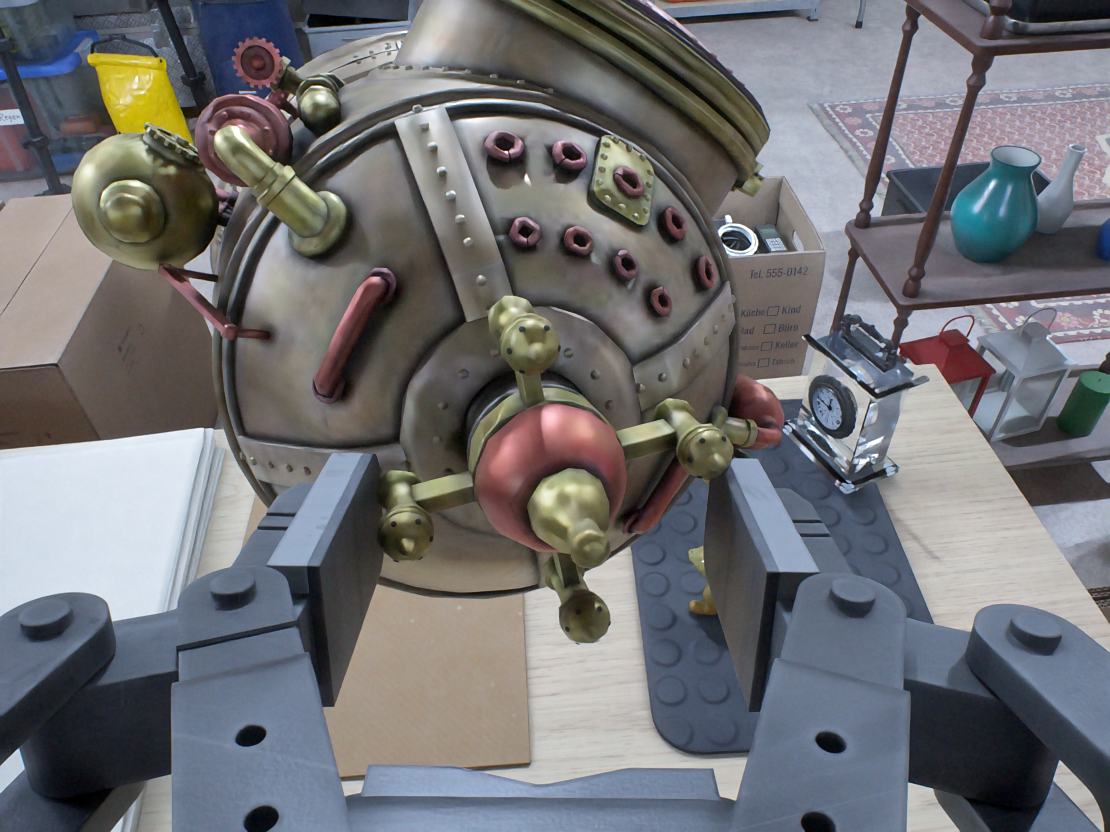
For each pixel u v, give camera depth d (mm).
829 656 86
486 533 158
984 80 1088
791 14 3868
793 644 88
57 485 700
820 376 674
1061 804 93
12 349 1335
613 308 150
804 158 2824
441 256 143
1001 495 688
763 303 1816
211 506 708
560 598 140
